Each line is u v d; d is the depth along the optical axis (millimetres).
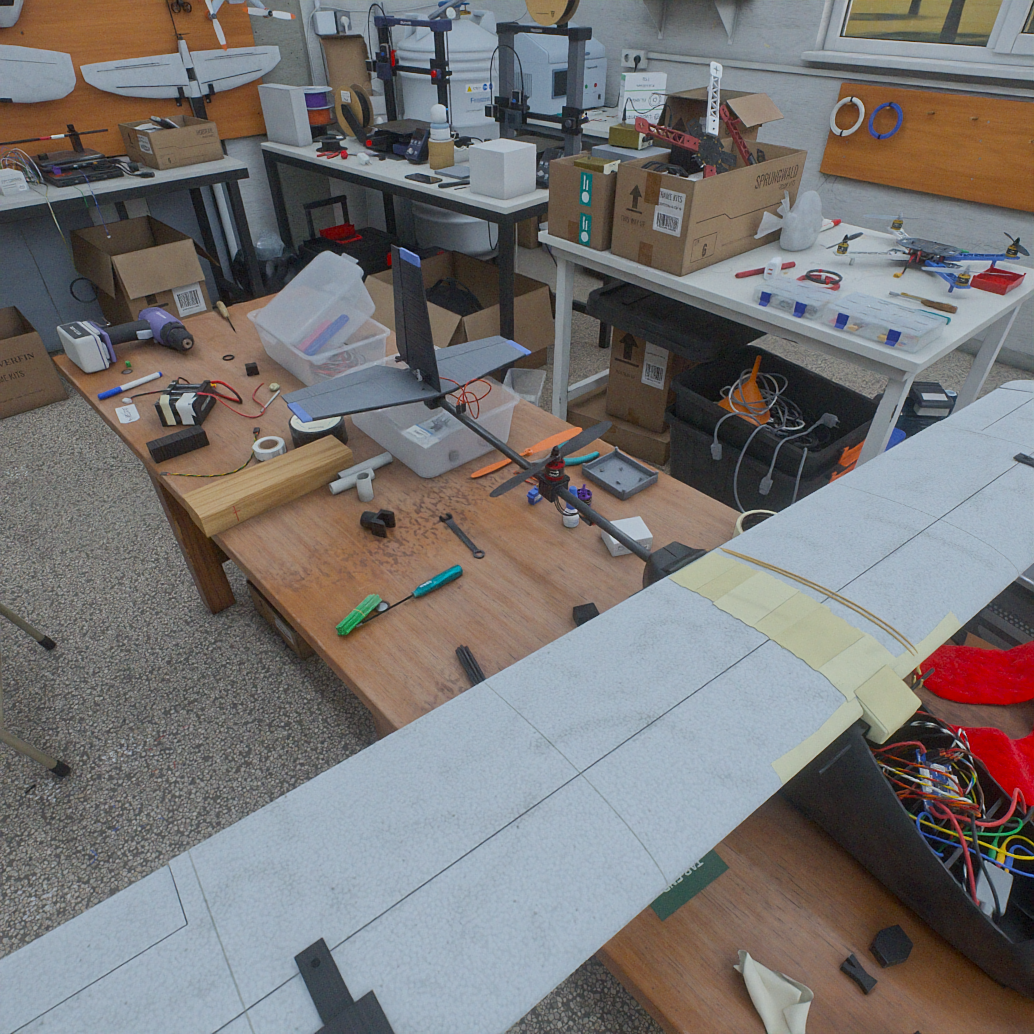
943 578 737
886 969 607
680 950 619
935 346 1504
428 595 963
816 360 3102
